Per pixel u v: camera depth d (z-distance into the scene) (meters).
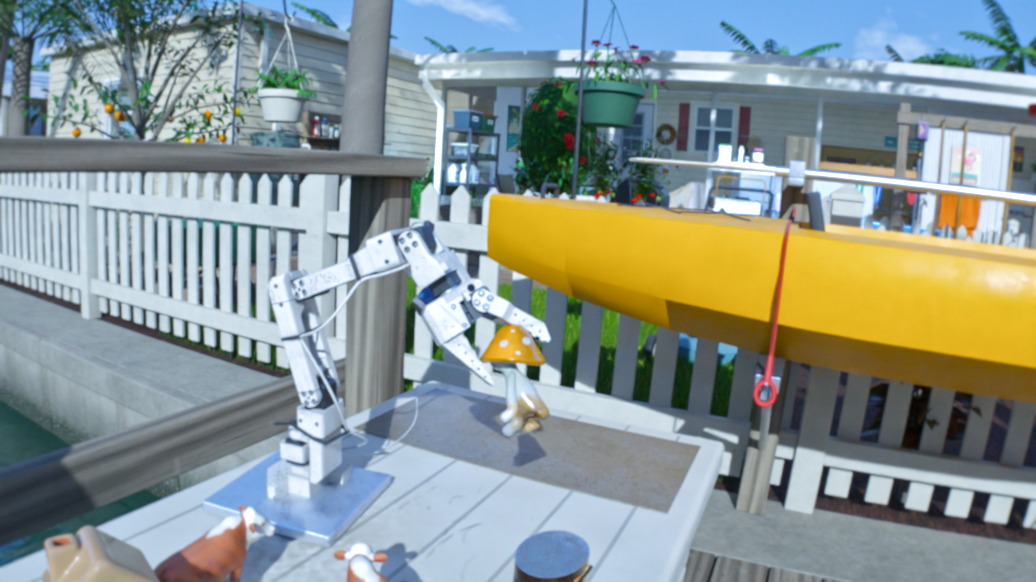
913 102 6.189
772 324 1.180
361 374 1.253
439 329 0.623
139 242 3.283
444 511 0.738
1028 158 9.782
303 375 0.676
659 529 0.719
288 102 3.059
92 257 3.496
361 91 2.609
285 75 3.126
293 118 3.112
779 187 7.765
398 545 0.657
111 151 0.654
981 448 1.653
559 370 2.252
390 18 2.657
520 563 0.568
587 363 2.203
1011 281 0.939
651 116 12.962
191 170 0.761
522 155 7.428
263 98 3.057
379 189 1.184
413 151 9.866
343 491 0.734
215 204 2.893
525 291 2.276
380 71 2.639
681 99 12.630
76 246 3.619
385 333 1.235
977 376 1.033
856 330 1.082
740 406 1.985
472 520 0.722
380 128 2.675
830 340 1.133
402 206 1.233
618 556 0.660
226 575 0.505
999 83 5.340
